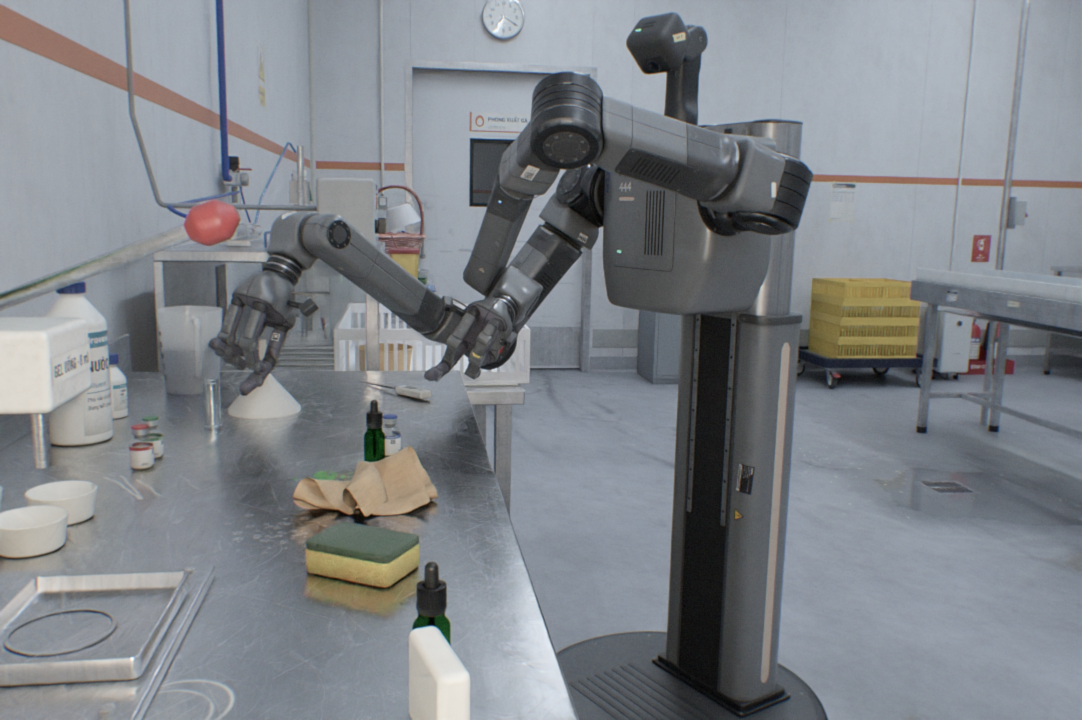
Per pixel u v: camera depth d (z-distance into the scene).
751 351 1.649
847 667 2.460
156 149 2.400
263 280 1.453
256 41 4.043
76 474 1.176
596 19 6.489
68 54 1.768
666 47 1.487
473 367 1.484
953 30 6.883
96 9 1.934
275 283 1.474
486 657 0.717
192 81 2.813
